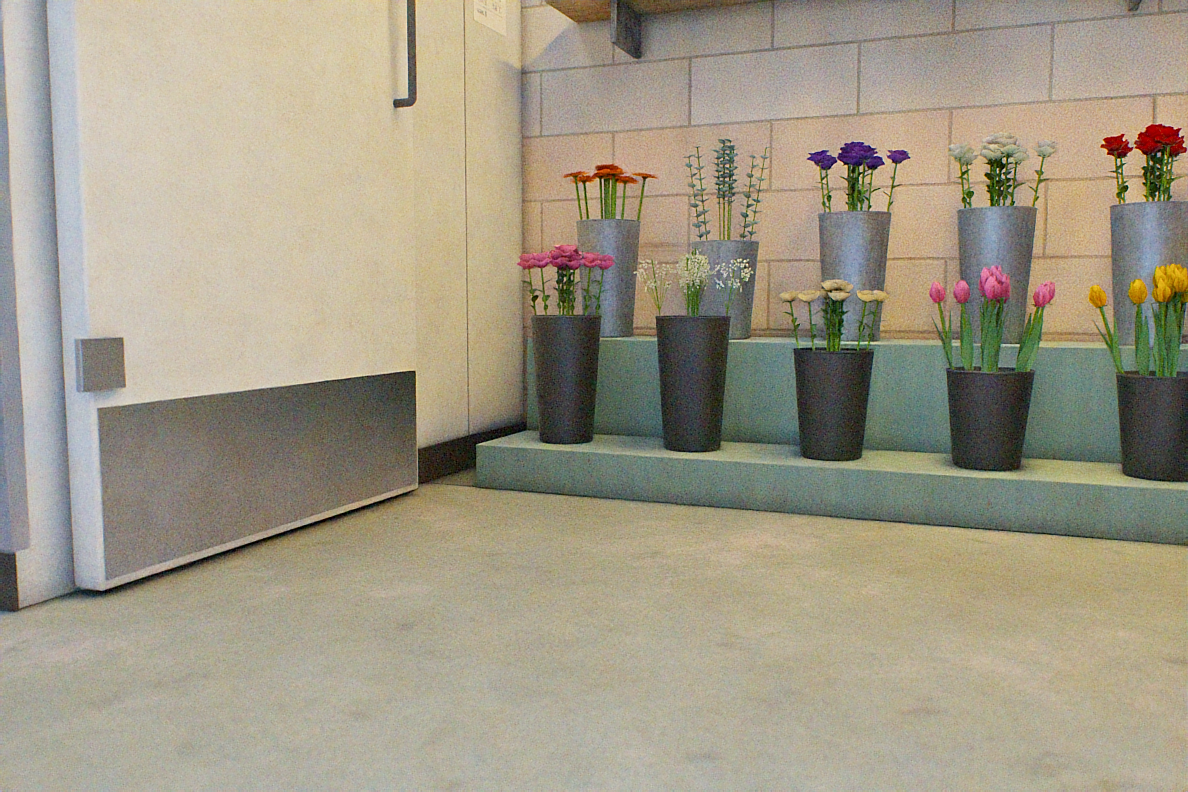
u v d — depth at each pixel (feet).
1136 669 4.467
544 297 8.641
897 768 3.527
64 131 5.316
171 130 5.863
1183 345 8.081
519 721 3.926
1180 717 3.948
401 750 3.670
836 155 9.472
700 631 4.997
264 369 6.694
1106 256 8.663
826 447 7.876
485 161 9.984
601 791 3.365
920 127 9.159
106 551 5.535
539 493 8.568
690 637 4.908
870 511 7.521
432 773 3.492
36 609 5.331
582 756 3.624
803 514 7.728
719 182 9.243
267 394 6.724
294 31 6.843
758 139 9.745
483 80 9.882
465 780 3.441
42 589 5.464
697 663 4.555
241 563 6.279
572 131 10.493
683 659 4.606
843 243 8.659
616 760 3.592
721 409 8.426
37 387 5.391
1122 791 3.353
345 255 7.478
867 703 4.099
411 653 4.682
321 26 7.111
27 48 5.255
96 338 5.371
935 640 4.859
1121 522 6.863
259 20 6.518
